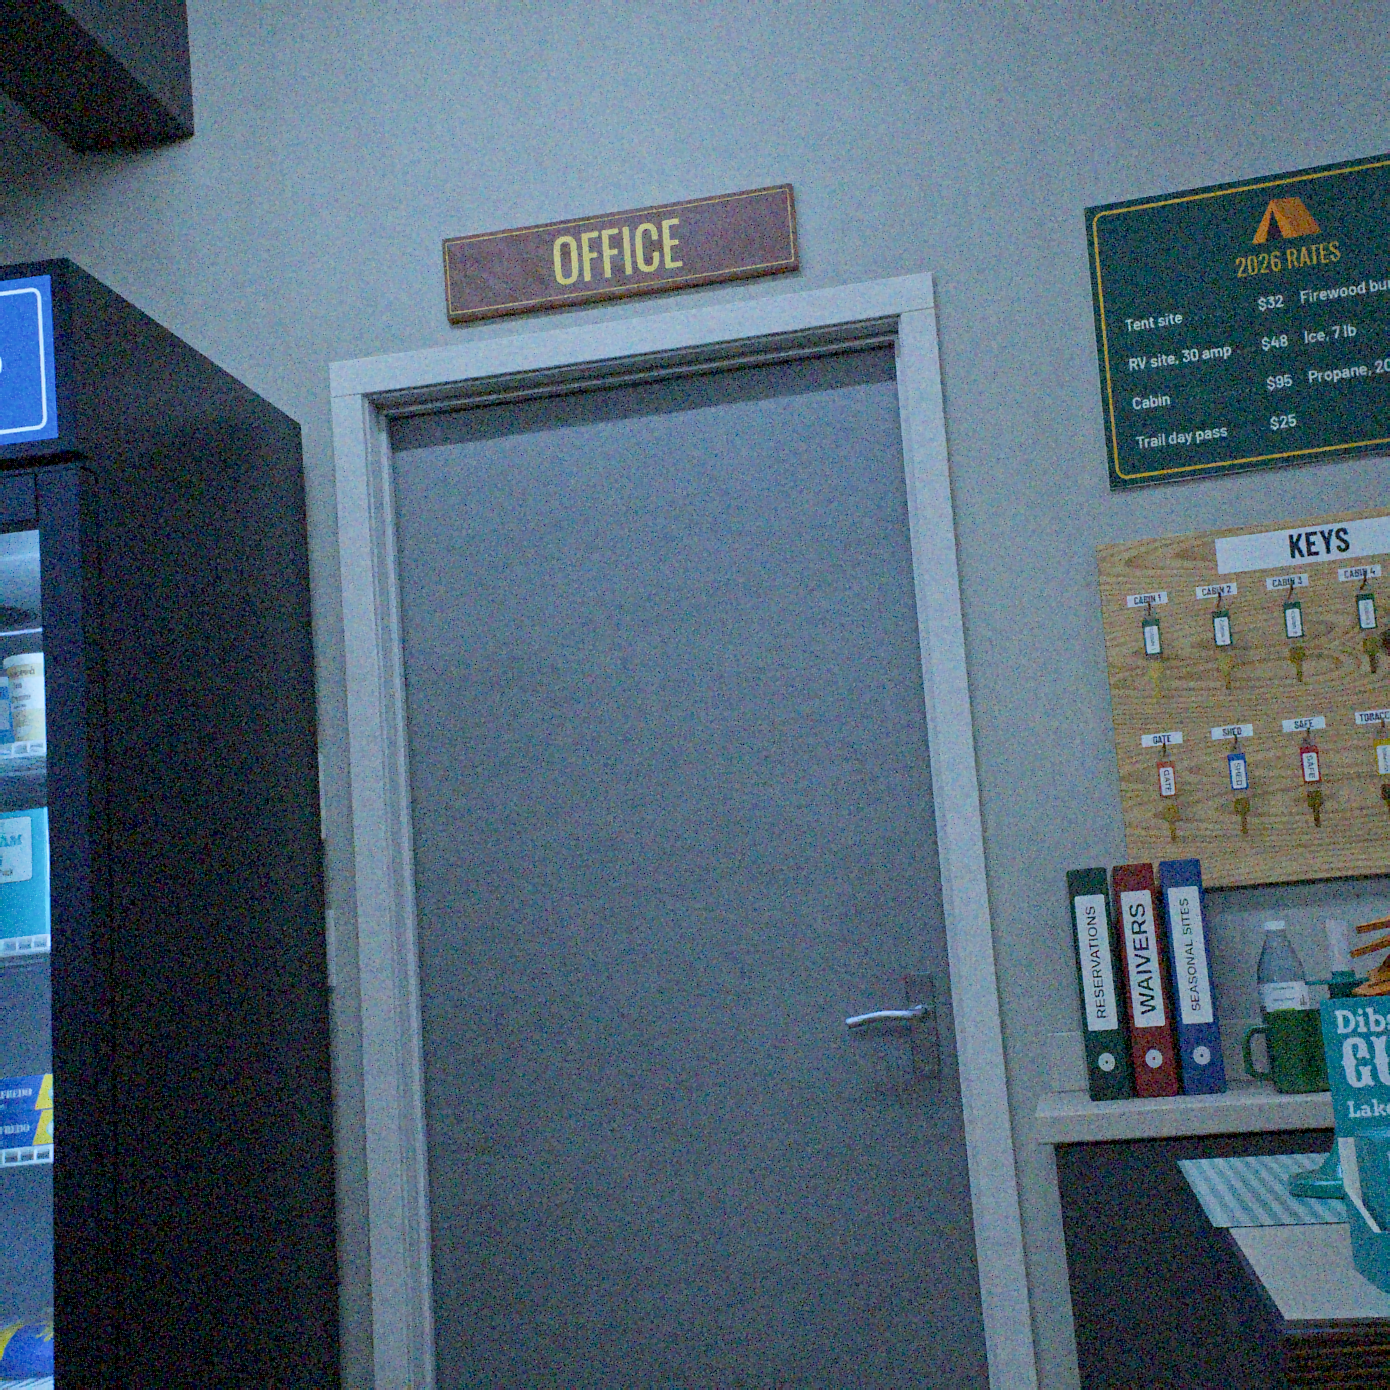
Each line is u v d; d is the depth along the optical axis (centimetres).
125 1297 244.7
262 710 301.1
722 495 328.0
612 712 327.1
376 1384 312.1
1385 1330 81.7
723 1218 314.0
